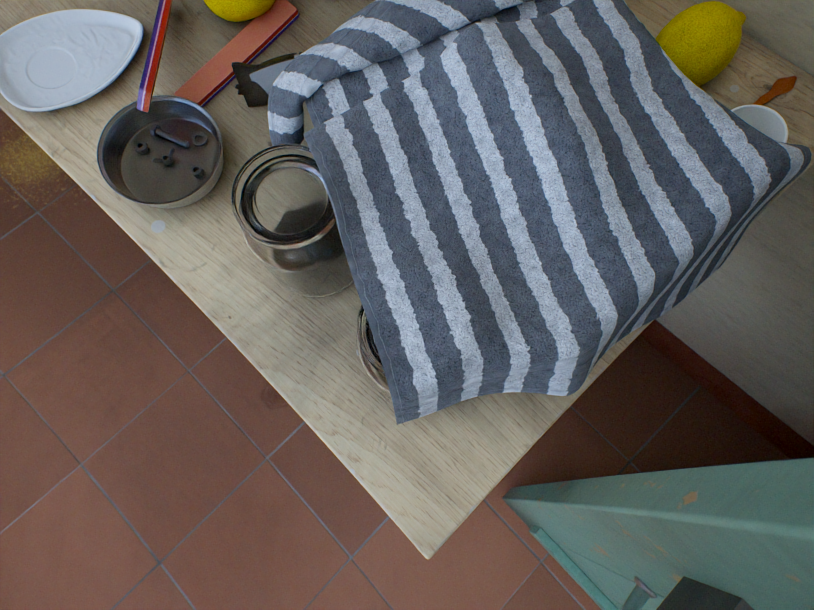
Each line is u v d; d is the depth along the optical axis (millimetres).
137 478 1515
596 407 1496
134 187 718
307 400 651
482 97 559
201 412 1549
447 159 580
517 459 622
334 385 654
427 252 545
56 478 1528
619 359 1525
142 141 725
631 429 1478
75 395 1581
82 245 1694
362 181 570
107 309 1639
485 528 1435
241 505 1482
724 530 264
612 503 438
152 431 1544
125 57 774
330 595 1418
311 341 669
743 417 1458
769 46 734
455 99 572
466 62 564
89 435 1552
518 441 626
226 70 756
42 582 1468
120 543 1479
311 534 1455
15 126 1801
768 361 1205
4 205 1736
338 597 1416
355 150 572
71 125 758
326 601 1415
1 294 1667
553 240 552
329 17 782
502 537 1428
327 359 662
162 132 724
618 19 604
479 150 571
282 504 1477
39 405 1580
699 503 294
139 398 1569
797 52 717
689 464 1450
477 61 559
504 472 619
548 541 1094
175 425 1545
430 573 1417
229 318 681
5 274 1681
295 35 778
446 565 1419
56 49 781
